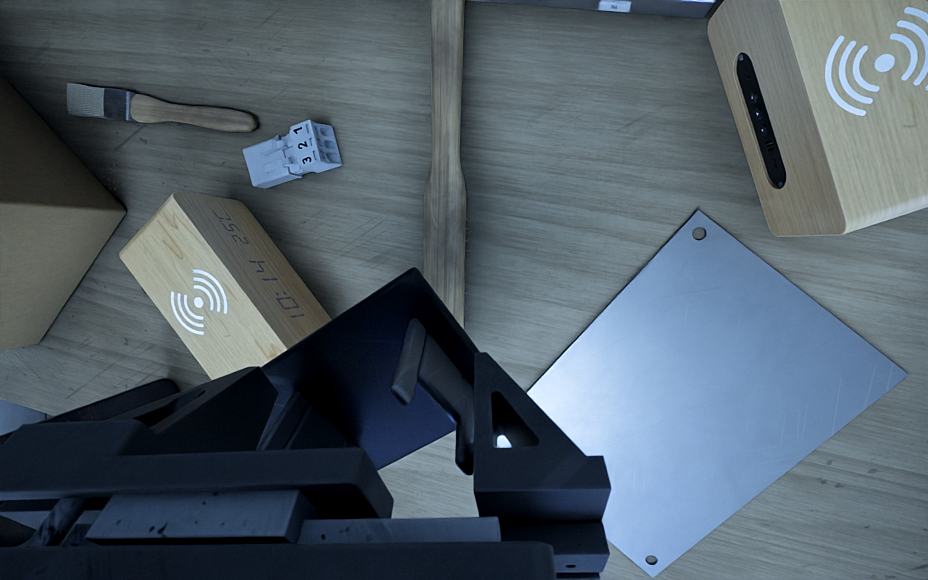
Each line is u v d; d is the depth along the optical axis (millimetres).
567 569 106
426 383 125
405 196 322
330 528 75
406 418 166
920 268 259
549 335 315
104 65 361
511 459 98
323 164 315
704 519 310
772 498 299
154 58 349
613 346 304
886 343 269
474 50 294
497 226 310
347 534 74
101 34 356
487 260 316
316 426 157
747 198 273
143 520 75
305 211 342
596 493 92
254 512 73
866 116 194
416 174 317
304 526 76
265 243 340
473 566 60
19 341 404
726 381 291
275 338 282
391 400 162
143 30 347
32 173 327
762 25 211
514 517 103
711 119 270
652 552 322
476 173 307
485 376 119
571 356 312
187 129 353
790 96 209
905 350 267
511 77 292
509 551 61
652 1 253
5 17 375
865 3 188
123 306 398
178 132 355
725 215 277
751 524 305
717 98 268
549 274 308
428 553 62
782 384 284
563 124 290
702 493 307
